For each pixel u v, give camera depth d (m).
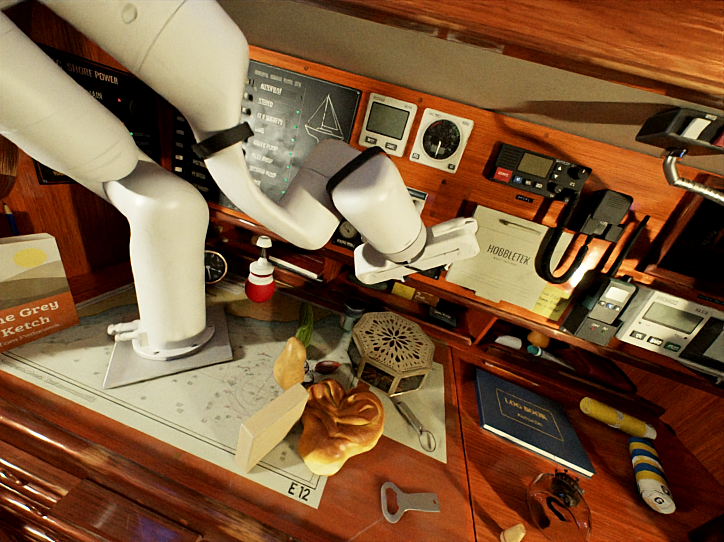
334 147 0.271
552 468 0.456
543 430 0.508
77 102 0.243
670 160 0.310
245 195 0.221
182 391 0.399
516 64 0.303
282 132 0.579
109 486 0.292
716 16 0.211
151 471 0.290
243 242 0.920
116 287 0.558
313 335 0.593
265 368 0.478
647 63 0.244
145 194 0.317
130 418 0.349
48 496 0.388
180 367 0.423
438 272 0.596
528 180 0.500
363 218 0.239
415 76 0.445
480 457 0.438
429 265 0.391
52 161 0.253
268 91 0.561
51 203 0.482
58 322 0.424
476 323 0.773
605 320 0.519
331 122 0.553
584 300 0.541
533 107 0.421
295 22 0.375
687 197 0.471
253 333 0.548
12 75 0.205
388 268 0.393
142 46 0.158
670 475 0.515
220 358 0.459
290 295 0.711
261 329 0.565
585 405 0.608
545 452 0.470
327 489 0.338
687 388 0.638
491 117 0.498
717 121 0.273
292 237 0.267
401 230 0.270
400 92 0.517
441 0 0.256
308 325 0.564
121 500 0.290
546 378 0.693
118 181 0.336
